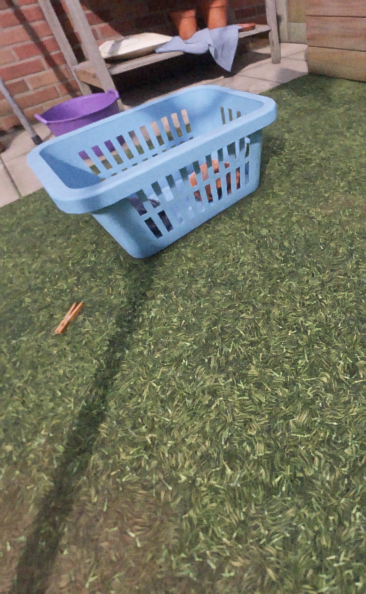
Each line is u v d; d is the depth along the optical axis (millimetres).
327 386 486
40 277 731
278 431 444
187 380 514
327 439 431
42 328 618
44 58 1561
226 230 799
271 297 628
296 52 2268
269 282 657
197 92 946
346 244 721
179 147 628
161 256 748
